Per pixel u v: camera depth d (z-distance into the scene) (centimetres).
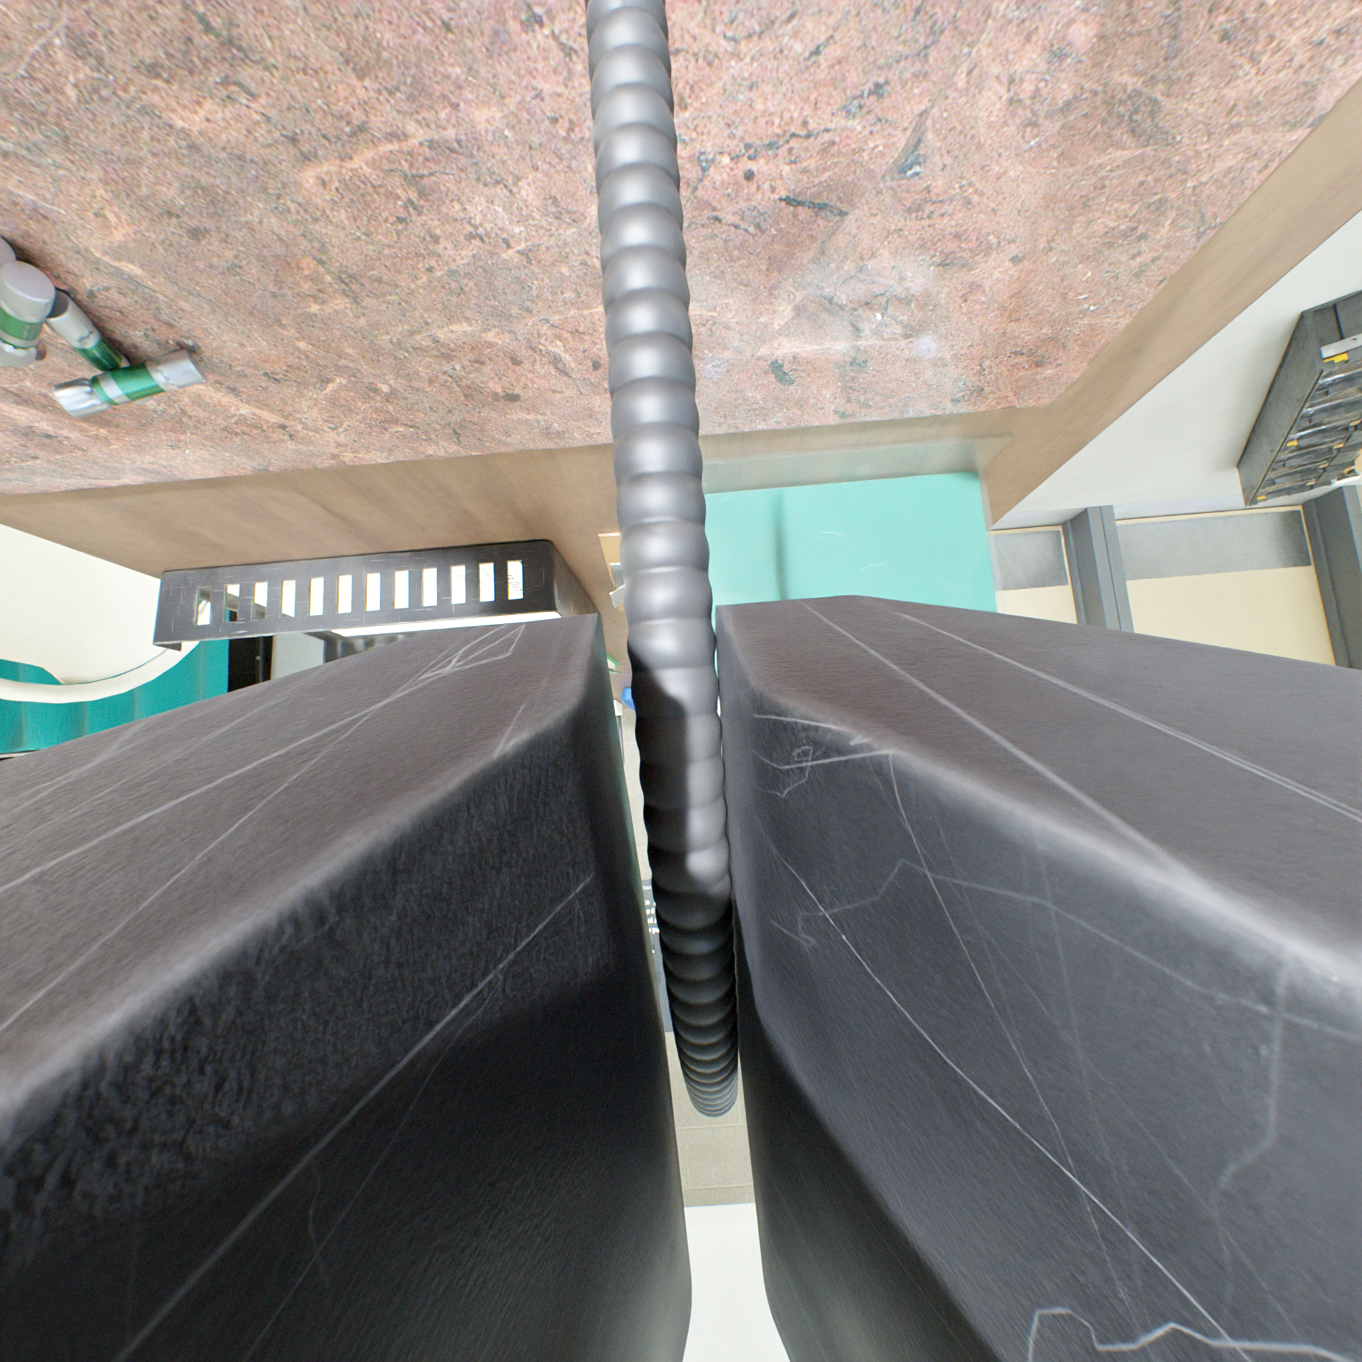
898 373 31.4
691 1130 215.7
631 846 5.1
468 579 49.2
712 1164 214.2
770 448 38.4
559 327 26.4
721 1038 6.3
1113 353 31.5
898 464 41.8
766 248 23.2
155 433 31.6
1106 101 18.8
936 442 39.2
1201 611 248.9
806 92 17.9
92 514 40.1
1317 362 133.9
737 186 20.6
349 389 29.3
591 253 22.8
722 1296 219.8
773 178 20.4
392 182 19.6
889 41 16.8
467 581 49.2
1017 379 32.7
